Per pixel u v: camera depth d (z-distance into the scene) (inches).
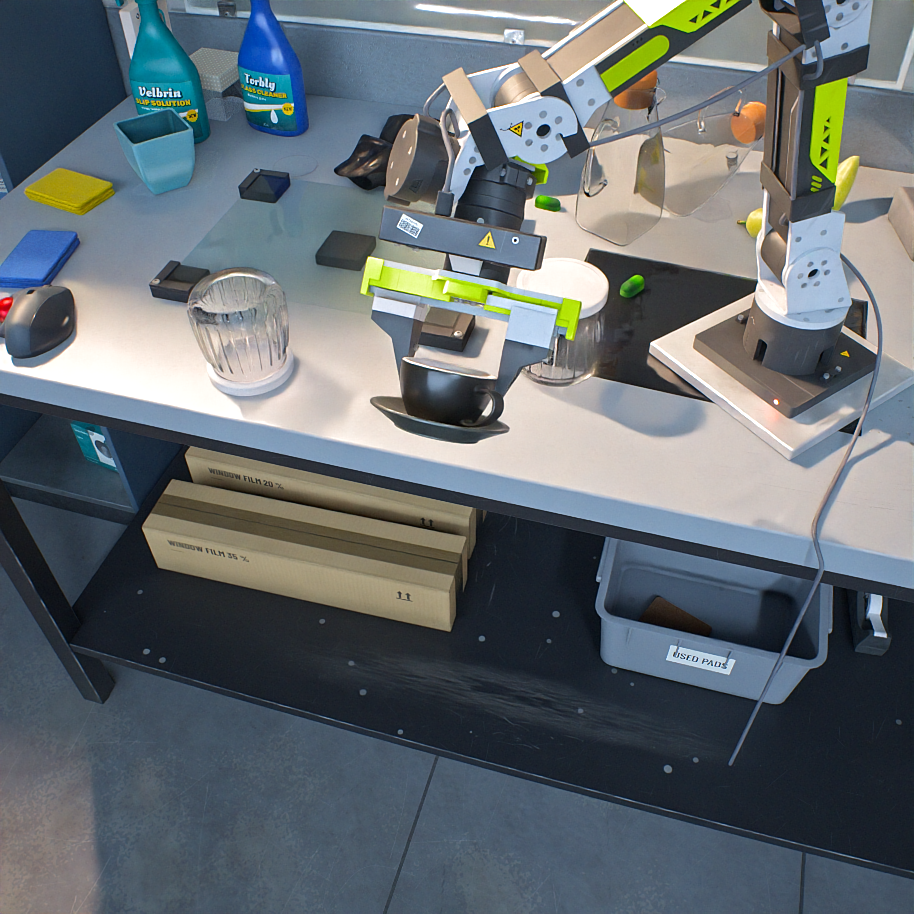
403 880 57.98
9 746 64.58
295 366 39.21
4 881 57.83
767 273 36.42
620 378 38.43
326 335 40.69
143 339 40.67
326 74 57.35
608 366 38.99
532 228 46.73
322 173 51.03
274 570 61.20
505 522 67.78
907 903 56.29
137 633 61.20
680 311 41.68
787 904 56.50
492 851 59.25
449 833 60.12
